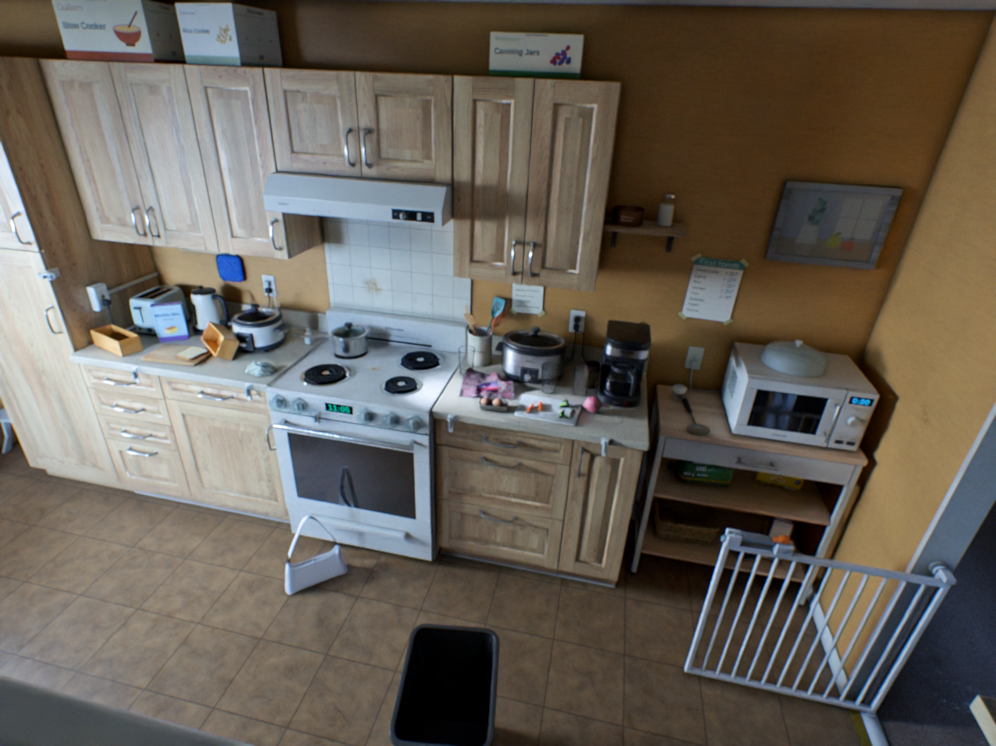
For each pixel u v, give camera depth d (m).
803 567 2.629
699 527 2.654
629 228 2.238
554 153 2.049
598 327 2.659
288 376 2.530
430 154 2.148
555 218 2.149
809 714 2.153
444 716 2.064
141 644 2.309
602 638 2.417
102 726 0.422
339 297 2.887
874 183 2.148
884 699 2.219
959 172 1.932
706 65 2.095
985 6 1.789
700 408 2.517
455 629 1.861
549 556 2.581
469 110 2.039
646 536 2.751
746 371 2.242
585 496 2.386
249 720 2.053
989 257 1.720
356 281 2.823
